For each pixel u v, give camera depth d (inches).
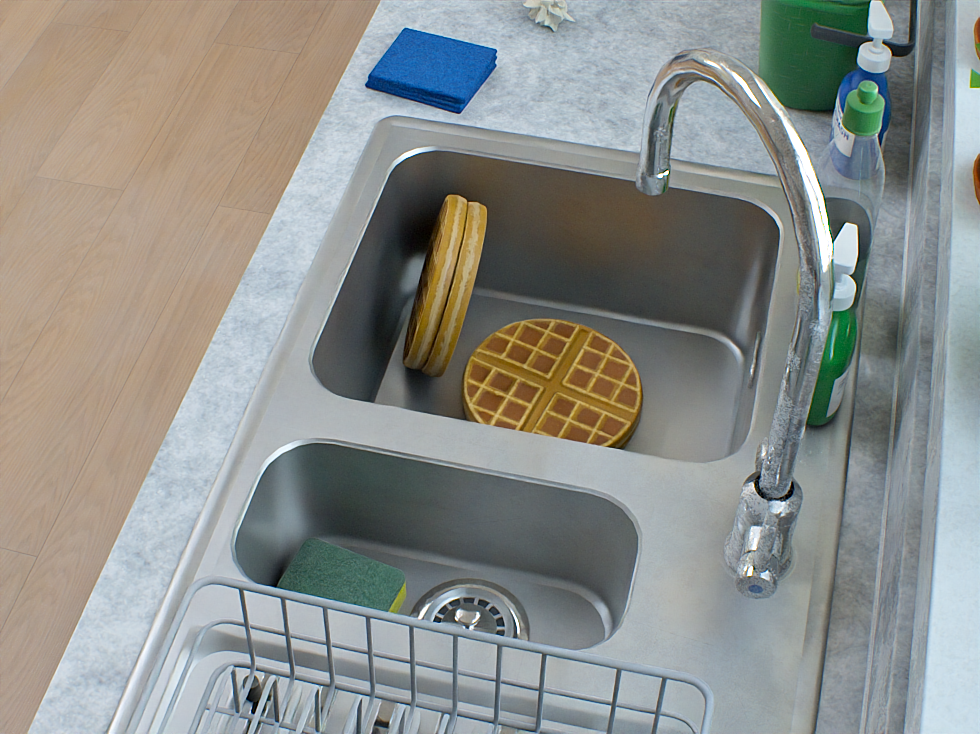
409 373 61.23
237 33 124.42
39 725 42.83
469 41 64.16
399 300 62.72
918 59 63.18
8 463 94.65
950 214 47.69
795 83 60.04
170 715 40.02
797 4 56.61
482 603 51.20
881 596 44.86
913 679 38.60
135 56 122.57
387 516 51.67
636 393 58.61
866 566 46.42
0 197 111.32
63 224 109.25
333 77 120.29
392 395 60.47
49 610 87.40
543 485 48.71
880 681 41.29
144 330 102.20
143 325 102.51
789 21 57.69
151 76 120.74
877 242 55.98
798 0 56.47
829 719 42.90
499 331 60.19
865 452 49.40
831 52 58.34
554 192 59.64
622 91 61.87
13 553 90.07
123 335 101.91
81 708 43.23
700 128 60.31
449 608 50.99
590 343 60.10
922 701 35.94
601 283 62.33
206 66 121.49
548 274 62.70
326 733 41.96
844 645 44.55
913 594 41.30
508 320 63.13
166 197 111.04
